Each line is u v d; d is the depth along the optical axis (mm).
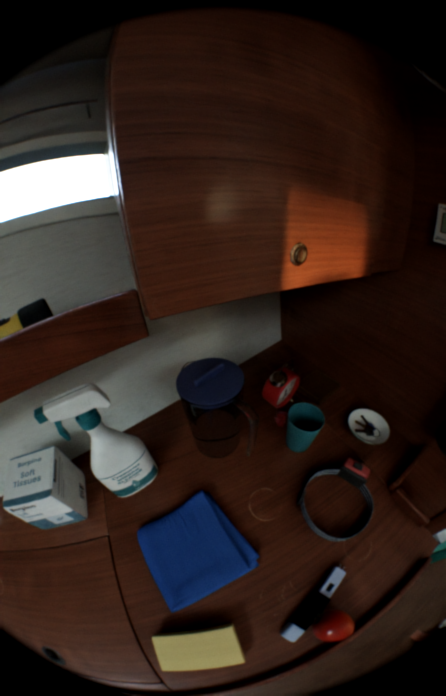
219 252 175
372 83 105
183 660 116
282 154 146
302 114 127
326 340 604
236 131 123
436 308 298
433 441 345
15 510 228
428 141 168
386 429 425
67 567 236
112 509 344
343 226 214
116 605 198
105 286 385
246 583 240
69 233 319
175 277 171
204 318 569
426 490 361
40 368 220
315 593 201
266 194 162
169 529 303
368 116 139
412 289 334
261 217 173
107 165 328
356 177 184
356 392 545
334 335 570
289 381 467
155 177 124
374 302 426
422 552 206
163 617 191
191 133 114
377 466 376
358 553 248
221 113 111
